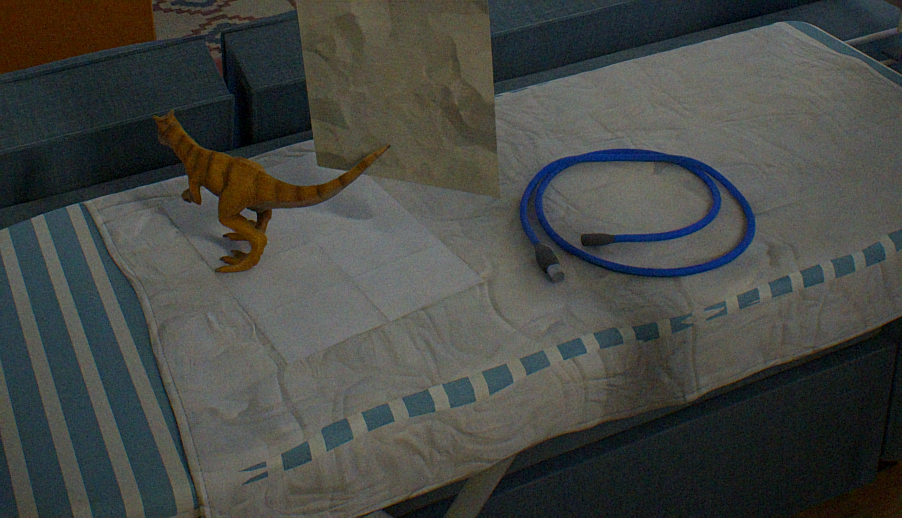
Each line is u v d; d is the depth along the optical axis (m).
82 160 1.321
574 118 1.188
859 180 1.080
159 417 0.854
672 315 0.934
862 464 1.865
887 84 1.225
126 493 0.796
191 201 1.010
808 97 1.209
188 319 0.942
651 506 1.698
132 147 1.338
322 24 0.912
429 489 0.883
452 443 0.873
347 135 0.946
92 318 0.950
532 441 0.910
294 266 0.995
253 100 1.370
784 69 1.261
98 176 1.344
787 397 1.733
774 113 1.185
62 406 0.867
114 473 0.811
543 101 1.218
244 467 0.815
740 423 1.711
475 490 1.166
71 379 0.891
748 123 1.170
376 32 0.898
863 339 1.777
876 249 1.001
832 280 0.986
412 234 1.028
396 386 0.870
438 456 0.873
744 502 1.781
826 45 1.306
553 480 1.597
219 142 1.389
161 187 1.102
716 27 1.584
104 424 0.850
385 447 0.851
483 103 0.885
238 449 0.821
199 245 1.025
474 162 0.908
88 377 0.892
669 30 1.602
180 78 1.374
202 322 0.939
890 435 1.877
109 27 3.043
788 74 1.251
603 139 1.153
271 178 0.966
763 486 1.785
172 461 0.818
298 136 1.376
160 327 0.935
